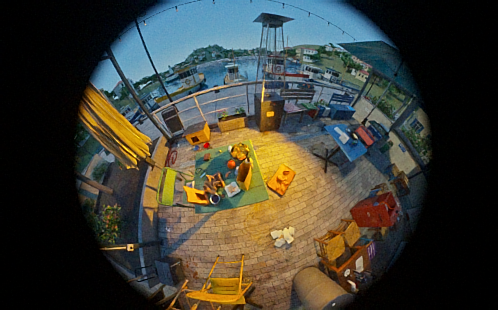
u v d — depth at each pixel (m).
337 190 1.333
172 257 0.714
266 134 2.163
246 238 1.061
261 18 0.528
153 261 0.508
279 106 1.688
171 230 1.026
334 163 1.611
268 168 1.686
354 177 1.414
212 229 1.124
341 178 1.450
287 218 1.196
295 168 1.657
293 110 1.950
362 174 1.416
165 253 0.751
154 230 0.896
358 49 0.543
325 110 2.433
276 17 0.474
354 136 1.056
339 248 0.612
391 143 1.321
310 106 2.088
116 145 0.363
